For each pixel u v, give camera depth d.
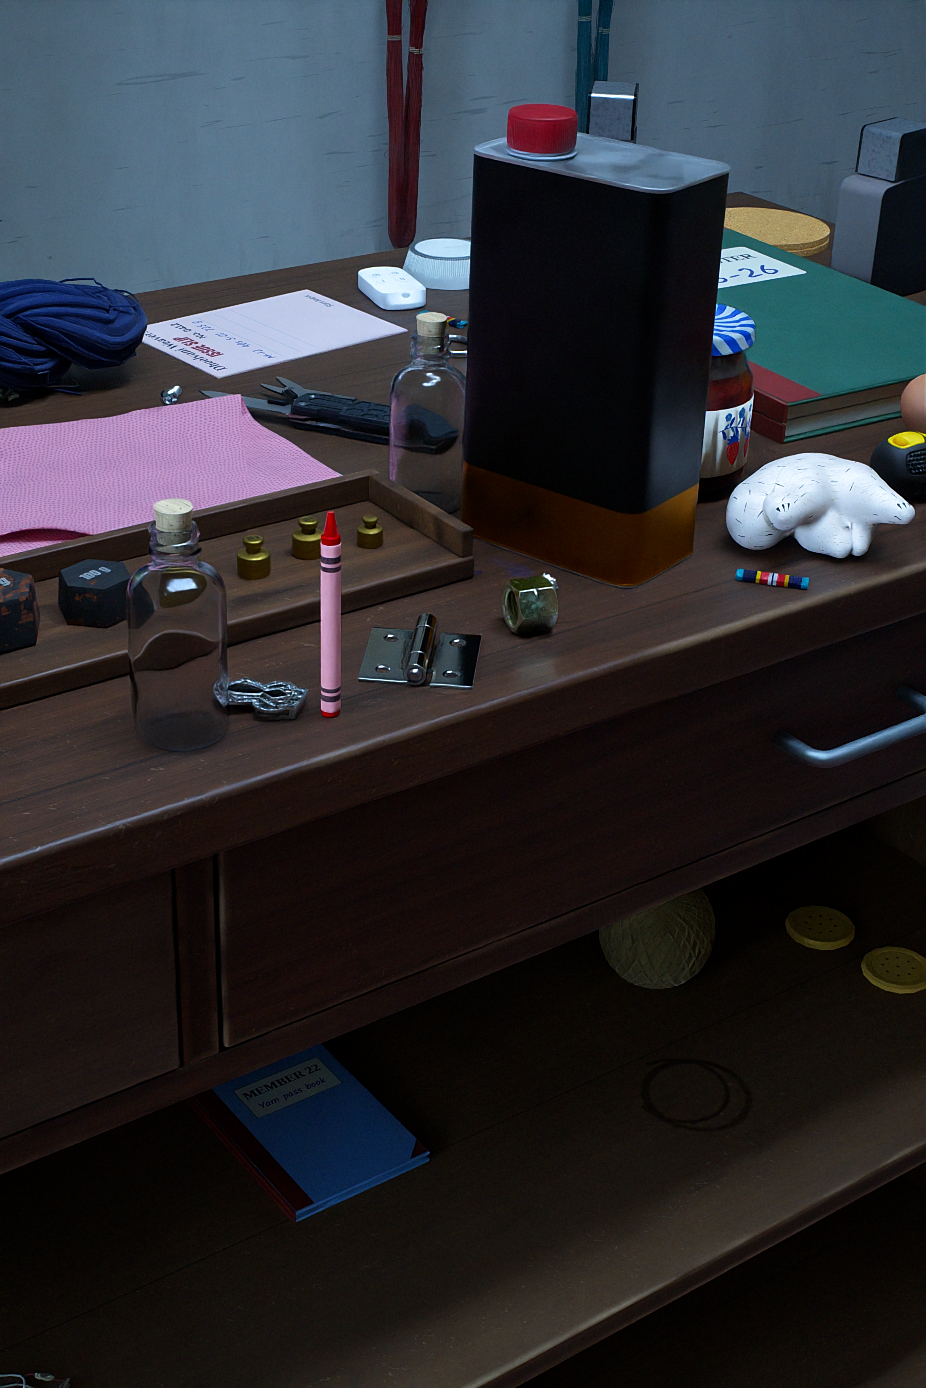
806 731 1.030
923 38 3.887
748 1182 1.266
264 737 0.822
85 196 2.984
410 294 1.318
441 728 0.841
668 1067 1.363
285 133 3.141
